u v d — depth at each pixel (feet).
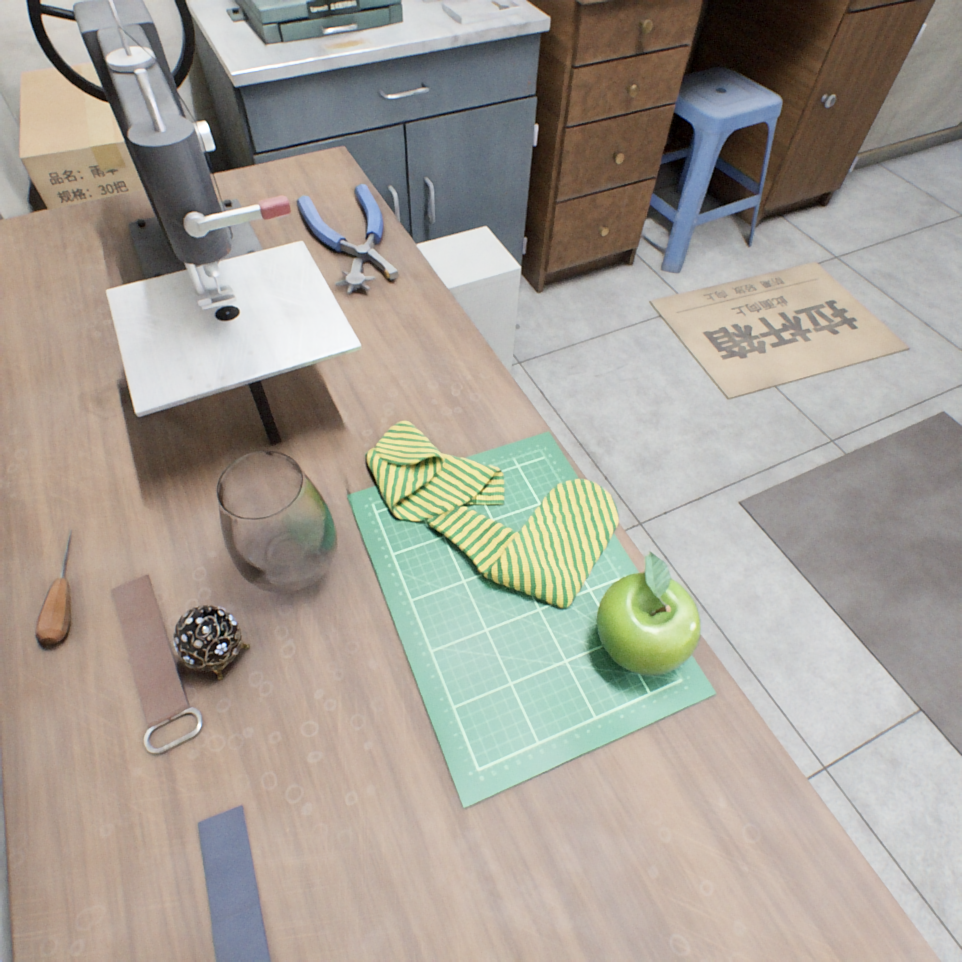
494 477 2.090
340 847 1.486
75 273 2.709
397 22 4.504
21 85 4.577
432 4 4.731
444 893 1.438
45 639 1.711
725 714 1.681
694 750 1.627
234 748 1.609
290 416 2.261
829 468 5.315
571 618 1.821
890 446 5.466
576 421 5.588
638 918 1.417
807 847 1.505
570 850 1.492
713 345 6.165
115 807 1.526
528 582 1.818
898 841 3.730
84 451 2.153
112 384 2.336
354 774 1.579
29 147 4.073
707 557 4.815
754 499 5.118
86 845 1.479
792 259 7.022
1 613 1.808
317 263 2.779
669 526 4.970
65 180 4.187
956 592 4.666
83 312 2.565
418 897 1.432
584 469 5.281
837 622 4.526
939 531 4.972
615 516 2.021
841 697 4.215
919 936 1.408
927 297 6.675
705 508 5.075
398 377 2.383
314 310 2.023
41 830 1.495
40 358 2.408
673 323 6.343
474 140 5.134
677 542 4.887
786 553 4.832
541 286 6.552
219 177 3.171
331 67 4.231
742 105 5.948
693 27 5.061
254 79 4.085
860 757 3.998
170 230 1.703
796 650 4.399
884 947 1.395
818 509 5.073
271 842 1.490
